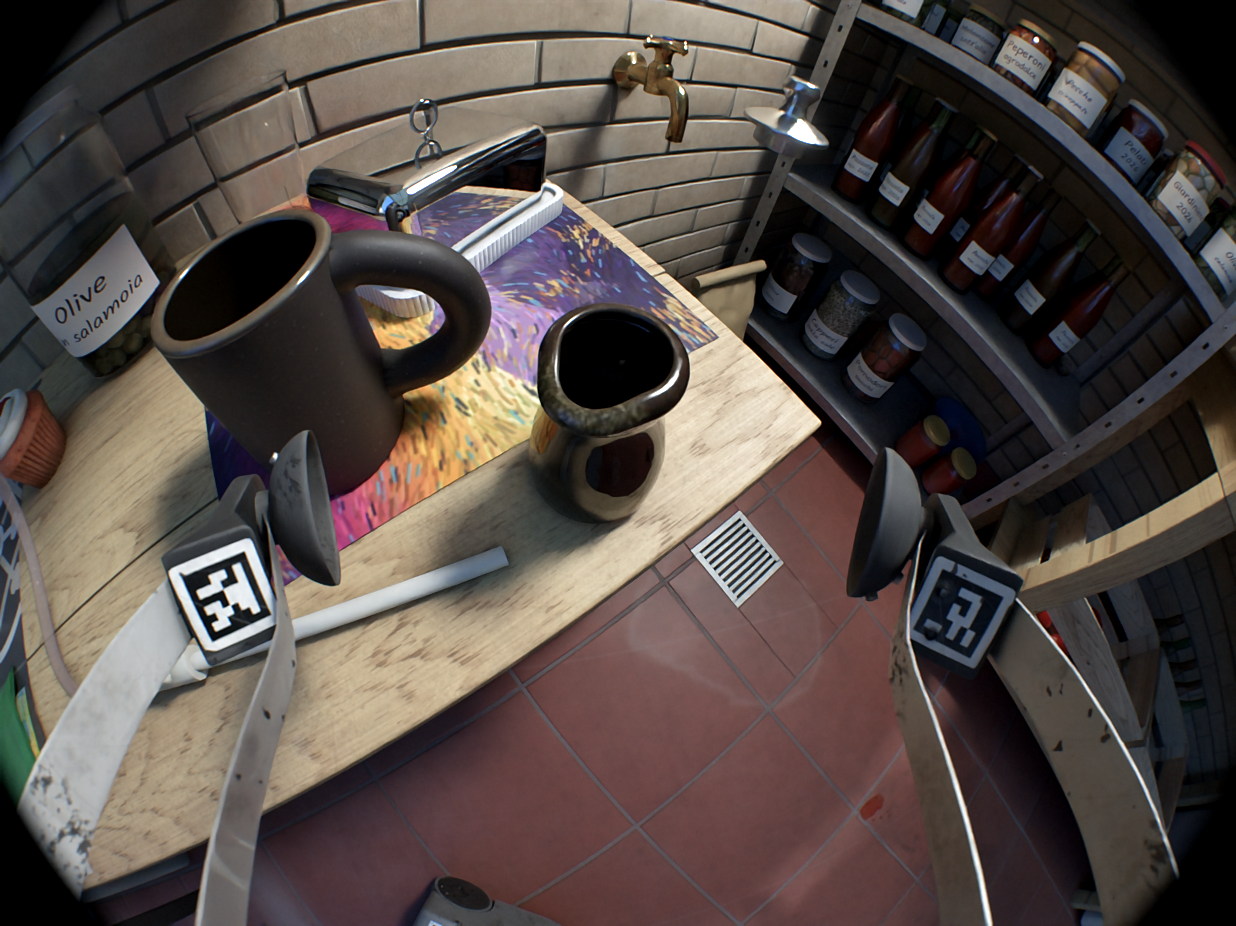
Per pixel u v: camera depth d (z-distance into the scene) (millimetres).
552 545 194
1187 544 222
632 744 650
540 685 677
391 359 180
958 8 335
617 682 699
